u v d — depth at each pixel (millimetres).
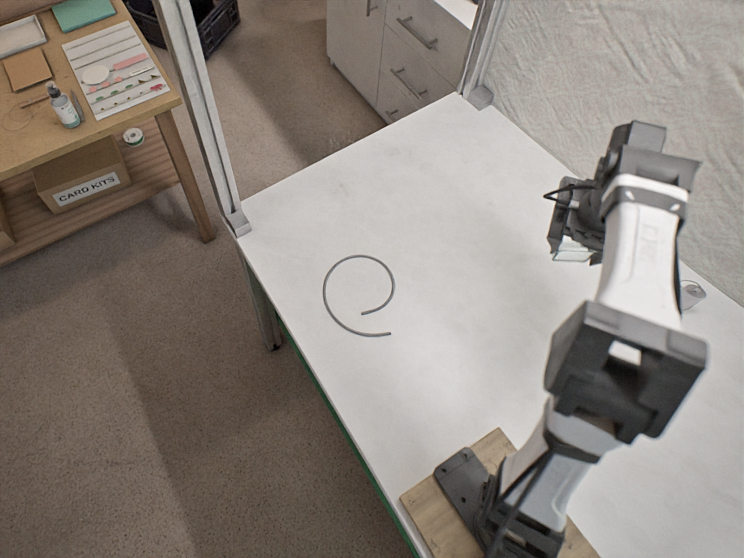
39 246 1898
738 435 895
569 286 1039
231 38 2767
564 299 1025
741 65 817
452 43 1657
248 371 1791
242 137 2377
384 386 963
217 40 2688
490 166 1210
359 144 1279
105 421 1747
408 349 996
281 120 2414
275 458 1641
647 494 856
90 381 1824
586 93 1057
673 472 870
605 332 538
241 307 1920
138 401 1771
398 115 2155
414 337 1007
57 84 1504
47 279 2059
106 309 1965
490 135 1259
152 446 1692
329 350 1007
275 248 1138
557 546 699
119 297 1987
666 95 923
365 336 1016
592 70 1023
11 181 2069
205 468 1644
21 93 1496
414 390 955
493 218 1135
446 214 1149
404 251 1108
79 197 1943
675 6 851
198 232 2114
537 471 613
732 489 861
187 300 1954
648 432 559
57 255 2115
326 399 1499
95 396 1794
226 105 2498
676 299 732
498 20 1152
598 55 998
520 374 957
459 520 834
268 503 1579
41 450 1718
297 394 1737
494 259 1082
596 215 774
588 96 1057
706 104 878
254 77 2588
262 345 1836
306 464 1625
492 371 963
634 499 853
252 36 2761
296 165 2260
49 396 1809
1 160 1361
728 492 859
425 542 827
